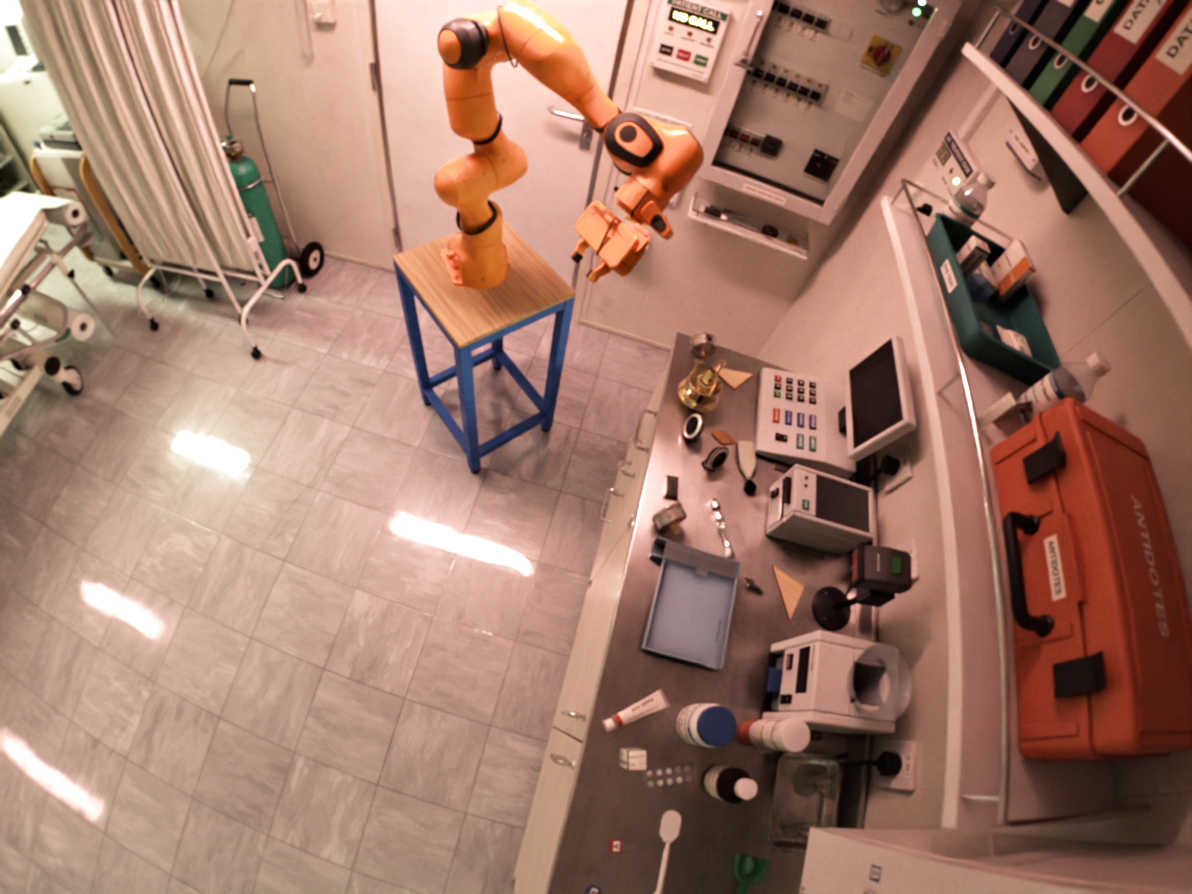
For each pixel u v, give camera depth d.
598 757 0.757
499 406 2.102
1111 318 0.525
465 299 1.326
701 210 1.634
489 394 2.121
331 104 1.588
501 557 1.802
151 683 1.294
